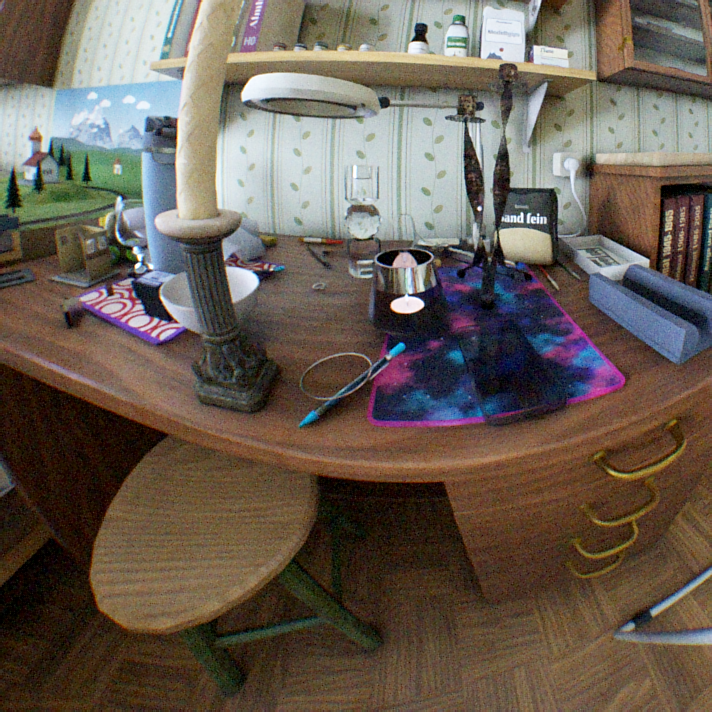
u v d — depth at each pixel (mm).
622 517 150
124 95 355
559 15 823
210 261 126
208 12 125
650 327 268
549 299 391
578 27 840
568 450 145
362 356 214
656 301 341
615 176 690
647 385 202
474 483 147
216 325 116
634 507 198
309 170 599
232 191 521
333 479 311
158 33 414
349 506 288
